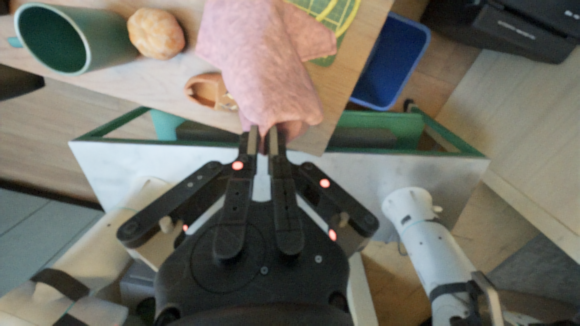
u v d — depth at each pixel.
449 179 0.679
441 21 0.794
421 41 0.705
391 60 0.860
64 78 0.375
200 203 0.132
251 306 0.062
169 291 0.082
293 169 0.144
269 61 0.219
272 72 0.210
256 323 0.058
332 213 0.128
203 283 0.085
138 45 0.298
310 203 0.143
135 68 0.366
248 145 0.151
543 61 0.702
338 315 0.070
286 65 0.236
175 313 0.078
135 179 0.688
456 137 0.769
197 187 0.118
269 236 0.103
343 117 0.958
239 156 0.140
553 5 0.593
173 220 0.110
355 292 1.443
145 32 0.291
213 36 0.330
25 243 1.155
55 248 1.179
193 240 0.097
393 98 0.775
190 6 0.321
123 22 0.320
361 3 0.316
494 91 0.900
